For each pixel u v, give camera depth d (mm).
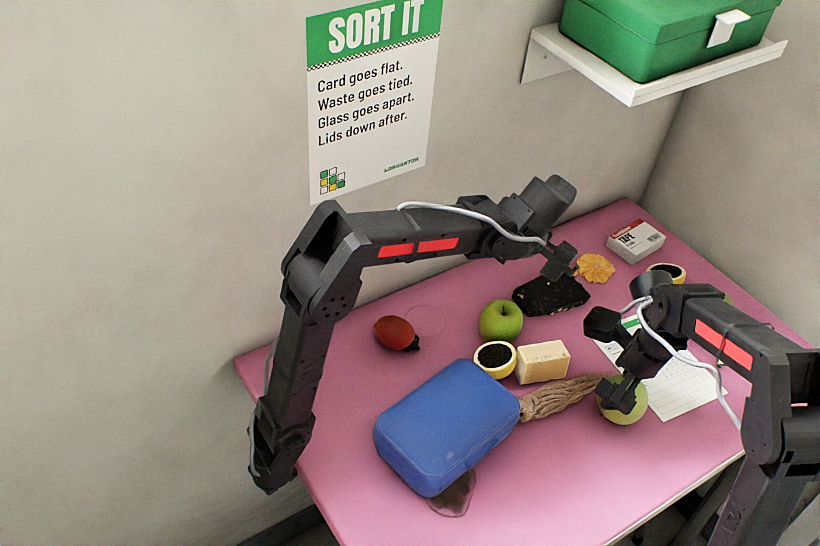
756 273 1526
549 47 1138
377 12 978
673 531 1928
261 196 1071
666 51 1041
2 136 809
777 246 1464
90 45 799
